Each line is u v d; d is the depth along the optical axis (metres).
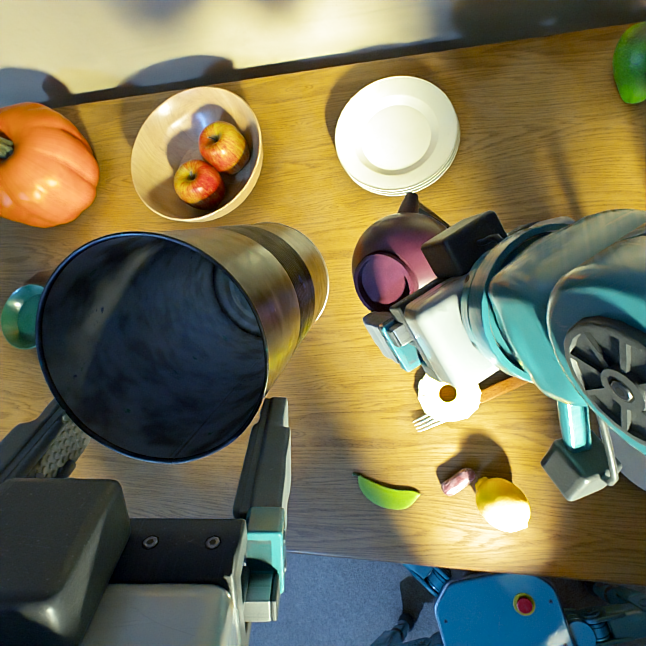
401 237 0.318
